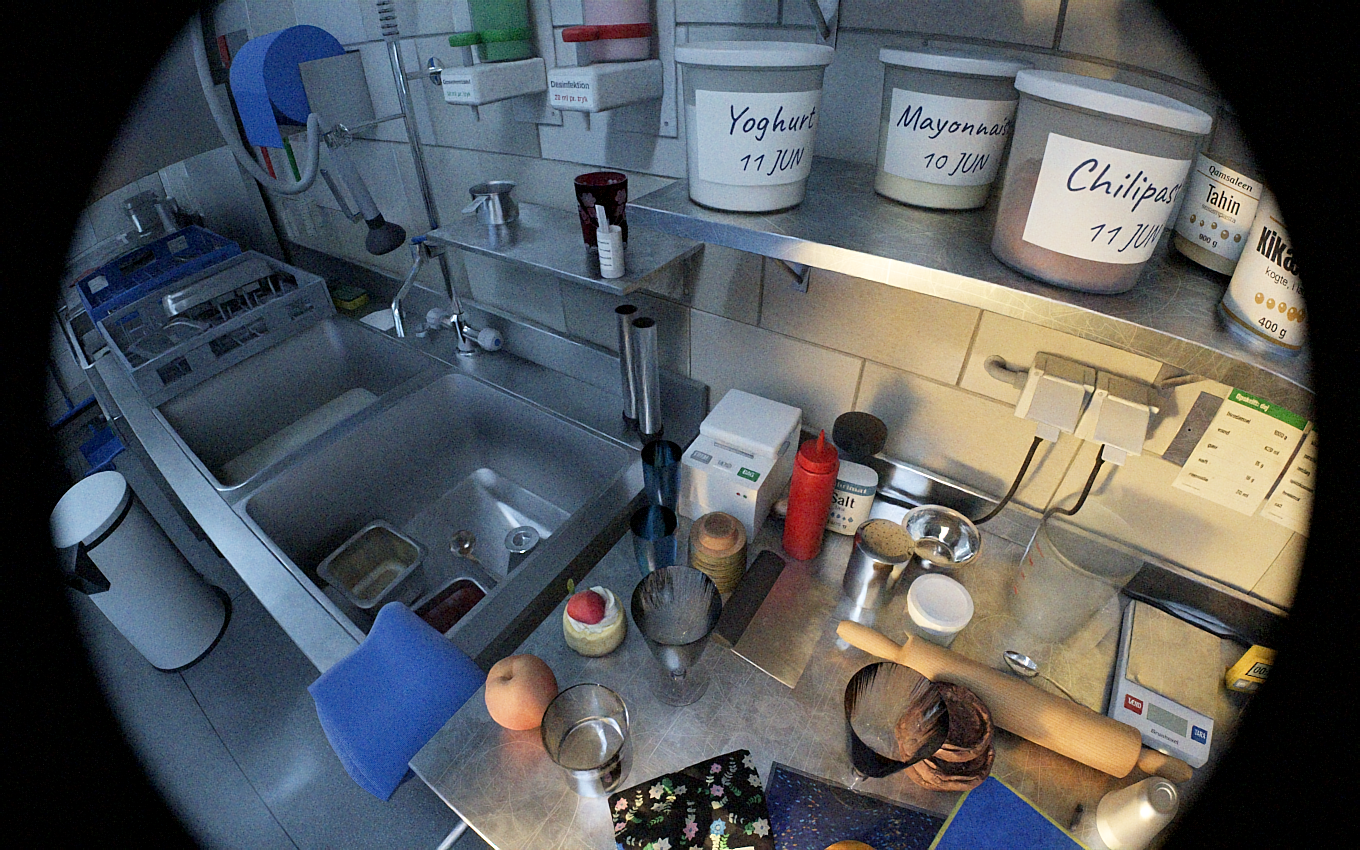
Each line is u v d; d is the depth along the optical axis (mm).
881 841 491
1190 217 403
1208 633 603
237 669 1533
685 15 657
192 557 1864
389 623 668
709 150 468
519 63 762
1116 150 305
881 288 713
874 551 644
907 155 485
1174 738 516
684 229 502
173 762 1280
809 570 746
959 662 578
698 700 611
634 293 969
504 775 548
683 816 492
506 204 889
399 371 1355
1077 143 318
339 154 844
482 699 612
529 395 1108
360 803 1266
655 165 805
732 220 479
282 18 1116
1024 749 550
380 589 1079
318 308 1376
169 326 1229
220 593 1735
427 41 916
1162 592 669
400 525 1201
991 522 775
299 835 1189
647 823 489
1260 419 516
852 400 831
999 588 713
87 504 1241
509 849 493
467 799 528
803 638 665
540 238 845
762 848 489
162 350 1137
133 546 1306
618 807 521
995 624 671
